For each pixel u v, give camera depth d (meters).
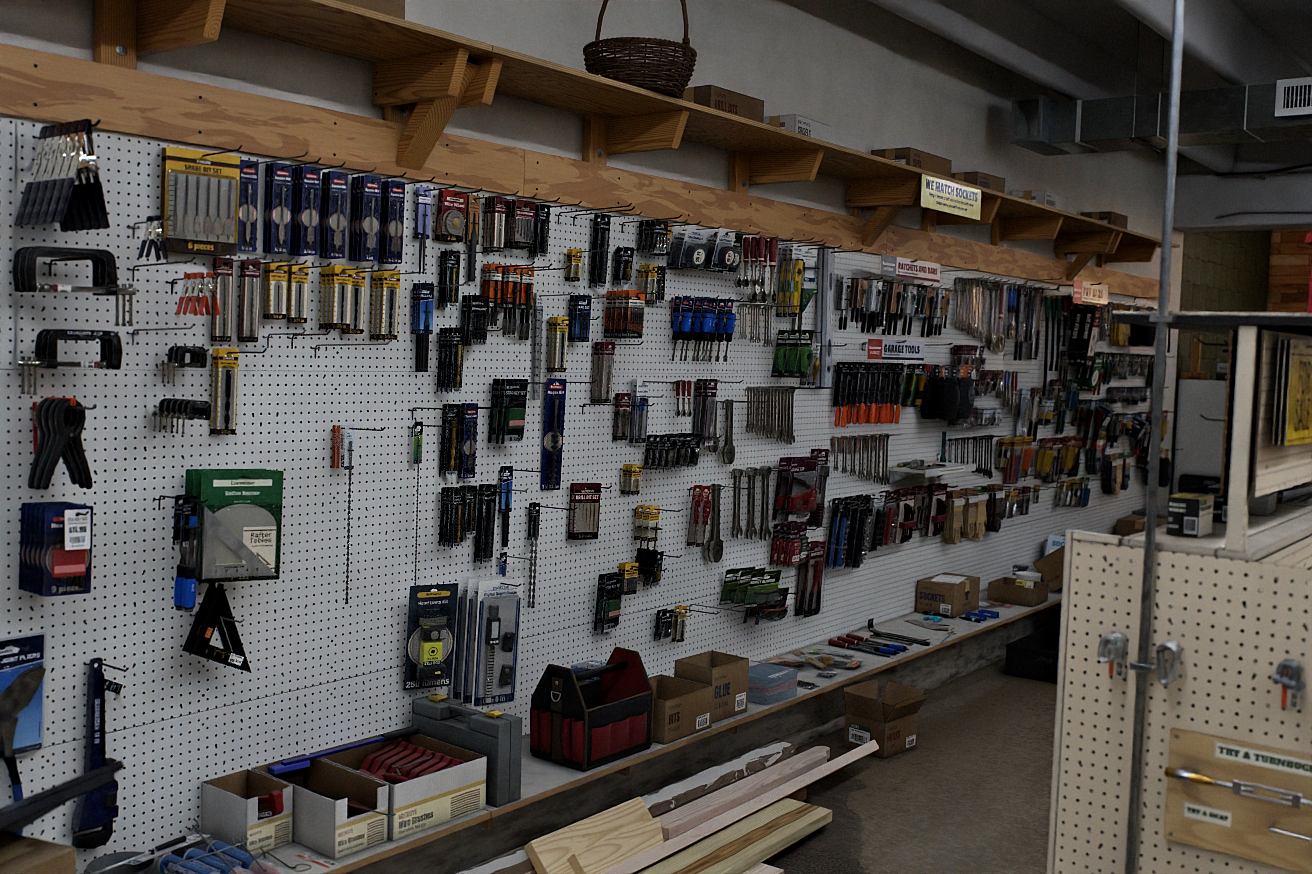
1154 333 8.719
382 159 3.582
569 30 4.255
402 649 3.785
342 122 3.465
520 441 4.027
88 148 2.729
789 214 5.273
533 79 3.779
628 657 4.168
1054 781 2.493
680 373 4.784
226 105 3.182
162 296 3.101
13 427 2.835
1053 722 5.514
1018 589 6.723
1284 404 2.269
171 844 3.086
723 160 4.999
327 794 3.441
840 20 5.630
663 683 4.496
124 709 3.091
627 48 3.892
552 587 4.294
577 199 4.237
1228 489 2.328
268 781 3.309
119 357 2.842
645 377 4.618
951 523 6.614
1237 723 2.283
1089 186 8.214
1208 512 2.500
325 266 3.305
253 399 3.324
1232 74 6.202
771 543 5.364
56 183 2.718
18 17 2.832
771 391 5.223
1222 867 2.305
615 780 4.149
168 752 3.193
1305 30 6.436
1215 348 10.870
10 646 2.861
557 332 4.151
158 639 3.151
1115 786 2.422
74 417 2.810
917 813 4.365
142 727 3.132
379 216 3.516
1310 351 2.371
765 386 5.157
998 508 7.056
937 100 6.426
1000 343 7.017
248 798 3.365
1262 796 2.212
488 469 4.020
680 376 4.785
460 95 3.565
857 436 5.870
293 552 3.454
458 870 3.608
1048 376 7.724
